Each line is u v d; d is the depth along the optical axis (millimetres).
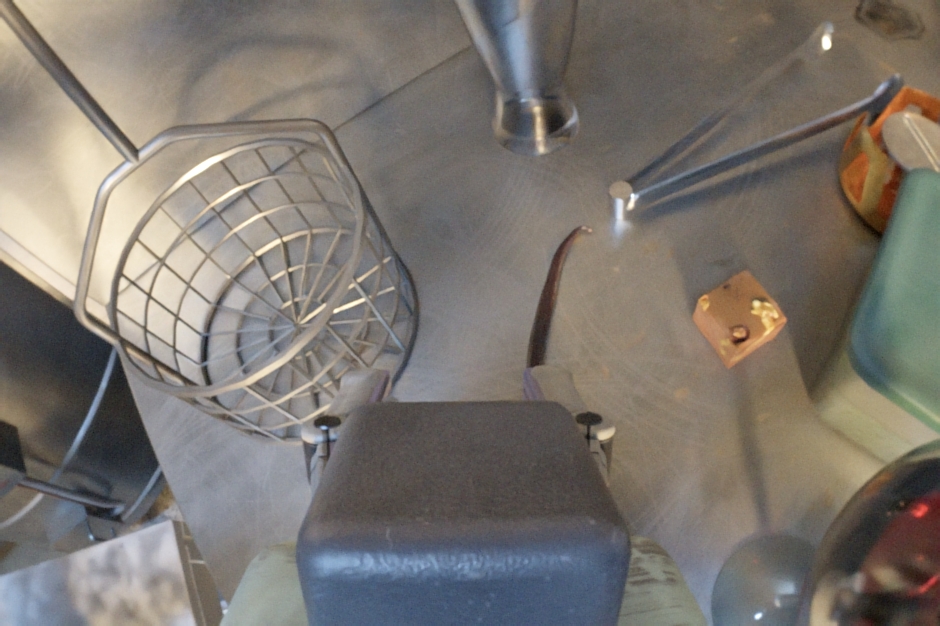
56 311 744
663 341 340
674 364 332
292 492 342
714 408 315
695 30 464
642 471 308
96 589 420
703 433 310
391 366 368
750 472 293
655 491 301
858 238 341
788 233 355
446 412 53
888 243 232
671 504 296
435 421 51
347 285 274
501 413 52
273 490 344
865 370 211
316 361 381
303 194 454
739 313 311
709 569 274
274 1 356
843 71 413
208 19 335
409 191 432
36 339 705
